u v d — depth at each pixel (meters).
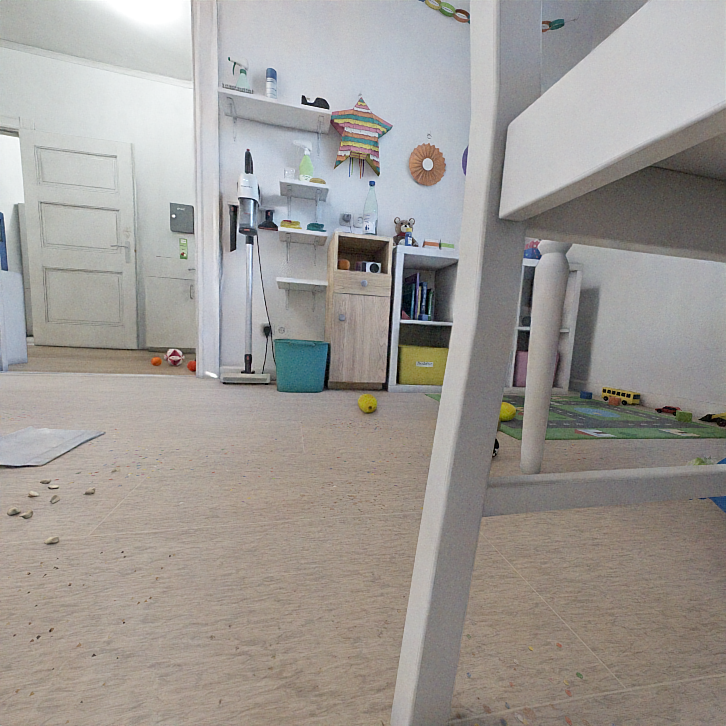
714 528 0.605
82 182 3.439
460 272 0.242
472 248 0.228
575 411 1.543
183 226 3.712
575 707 0.296
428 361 1.867
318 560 0.457
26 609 0.367
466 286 0.234
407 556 0.475
